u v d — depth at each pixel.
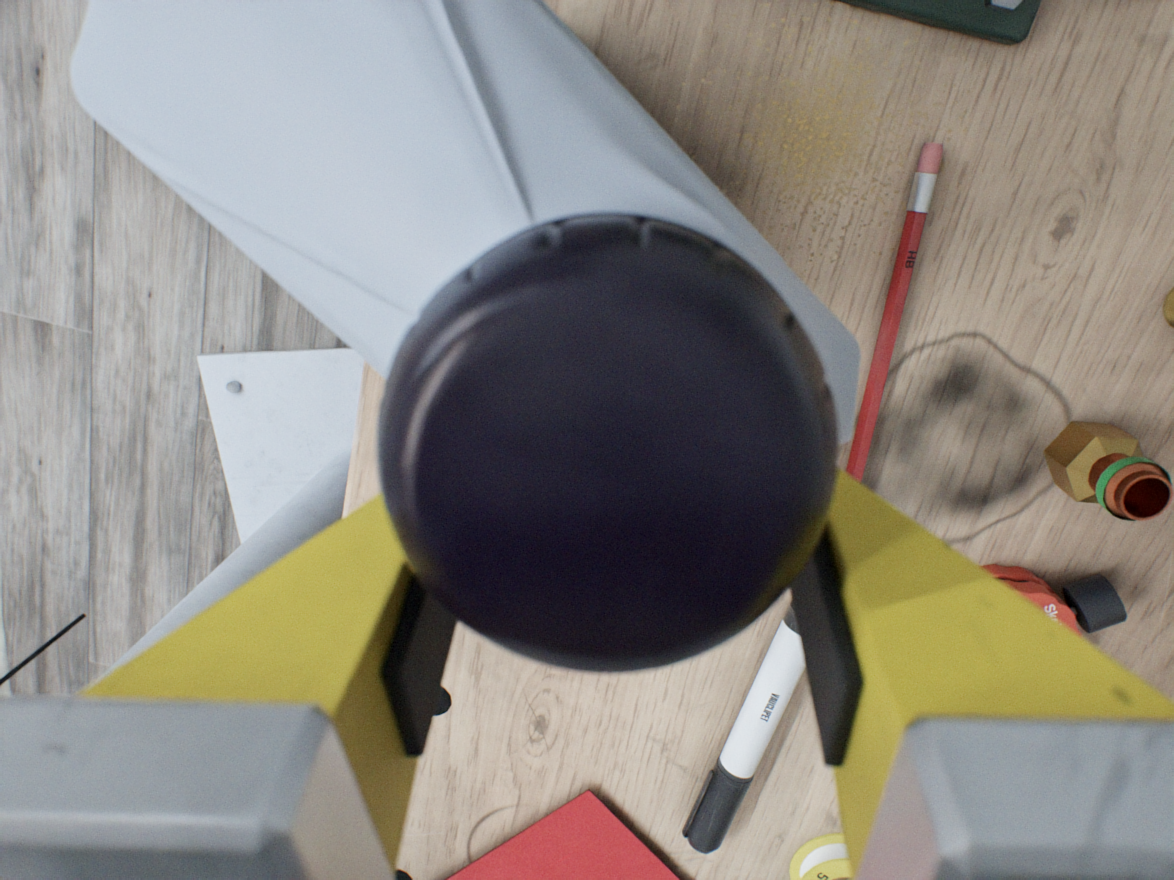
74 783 0.056
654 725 0.371
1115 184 0.280
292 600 0.078
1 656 1.424
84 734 0.060
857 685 0.074
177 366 1.218
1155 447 0.312
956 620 0.073
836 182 0.286
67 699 0.063
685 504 0.067
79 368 1.229
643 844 0.388
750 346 0.063
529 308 0.063
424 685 0.084
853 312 0.301
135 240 1.156
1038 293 0.295
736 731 0.355
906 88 0.274
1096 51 0.267
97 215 1.147
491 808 0.393
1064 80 0.270
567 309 0.062
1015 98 0.273
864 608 0.075
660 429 0.065
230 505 1.295
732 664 0.357
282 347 1.198
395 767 0.081
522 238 0.068
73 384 1.239
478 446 0.066
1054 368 0.304
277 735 0.059
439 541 0.070
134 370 1.225
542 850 0.394
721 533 0.068
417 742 0.083
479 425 0.066
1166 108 0.271
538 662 0.075
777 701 0.342
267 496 1.271
